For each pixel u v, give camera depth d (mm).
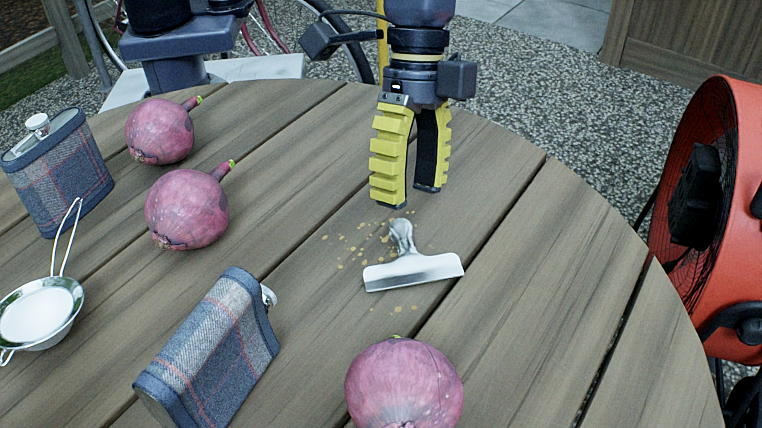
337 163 543
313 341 392
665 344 381
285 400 357
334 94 639
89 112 2323
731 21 2103
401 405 285
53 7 2283
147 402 279
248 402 355
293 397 359
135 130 496
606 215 483
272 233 473
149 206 416
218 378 313
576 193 506
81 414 343
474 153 552
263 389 363
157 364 272
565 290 422
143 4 715
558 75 2468
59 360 375
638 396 352
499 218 489
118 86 1005
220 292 308
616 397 352
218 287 311
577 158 2007
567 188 511
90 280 434
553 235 466
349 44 1501
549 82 2419
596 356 377
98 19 2543
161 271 441
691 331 388
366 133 580
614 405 348
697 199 1091
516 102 2293
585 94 2345
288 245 463
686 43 2283
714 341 994
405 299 419
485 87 2384
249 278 319
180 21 760
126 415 345
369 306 415
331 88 650
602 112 2239
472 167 536
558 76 2461
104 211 497
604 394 354
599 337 389
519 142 565
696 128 1359
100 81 2535
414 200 502
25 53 2278
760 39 2064
